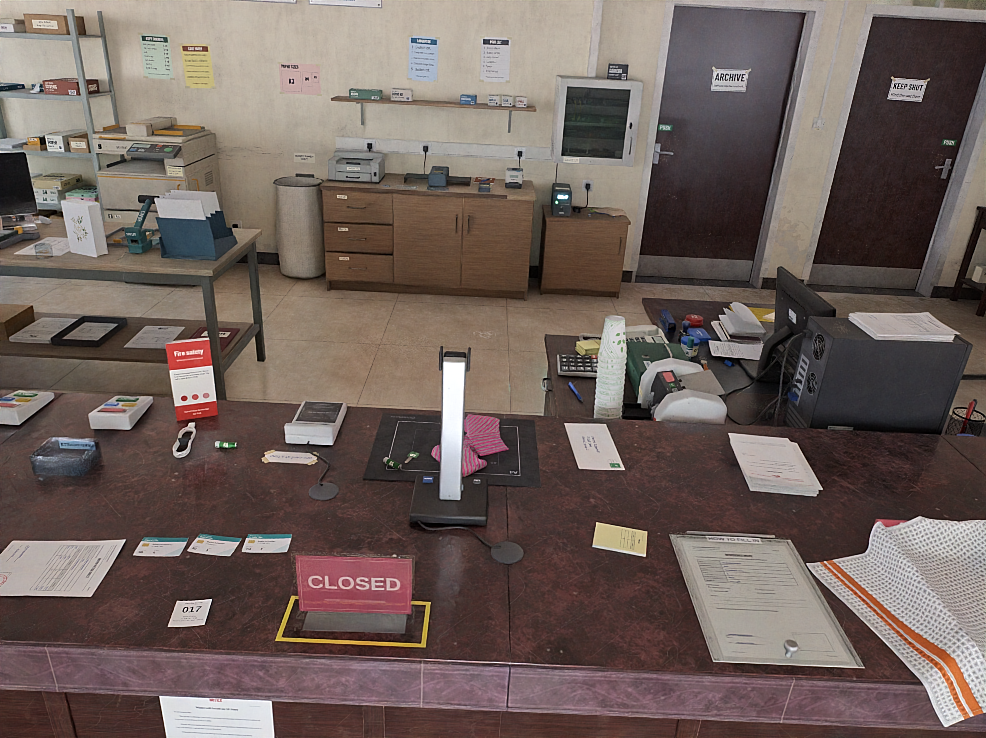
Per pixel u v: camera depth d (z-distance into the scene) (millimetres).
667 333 2820
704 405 1946
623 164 5090
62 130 5437
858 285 6043
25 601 1227
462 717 1372
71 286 5152
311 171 5545
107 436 1721
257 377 3973
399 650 1170
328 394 3831
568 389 2324
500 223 5083
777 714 1194
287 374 4026
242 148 5478
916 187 5704
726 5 5036
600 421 1909
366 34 5141
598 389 2037
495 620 1240
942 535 1459
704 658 1186
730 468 1727
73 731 1391
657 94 5282
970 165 5470
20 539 1370
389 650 1169
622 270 5382
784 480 1637
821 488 1621
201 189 5166
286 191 5254
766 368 2503
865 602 1323
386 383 3984
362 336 4576
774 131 5539
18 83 5302
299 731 1393
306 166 5529
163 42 5175
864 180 5685
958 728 1202
